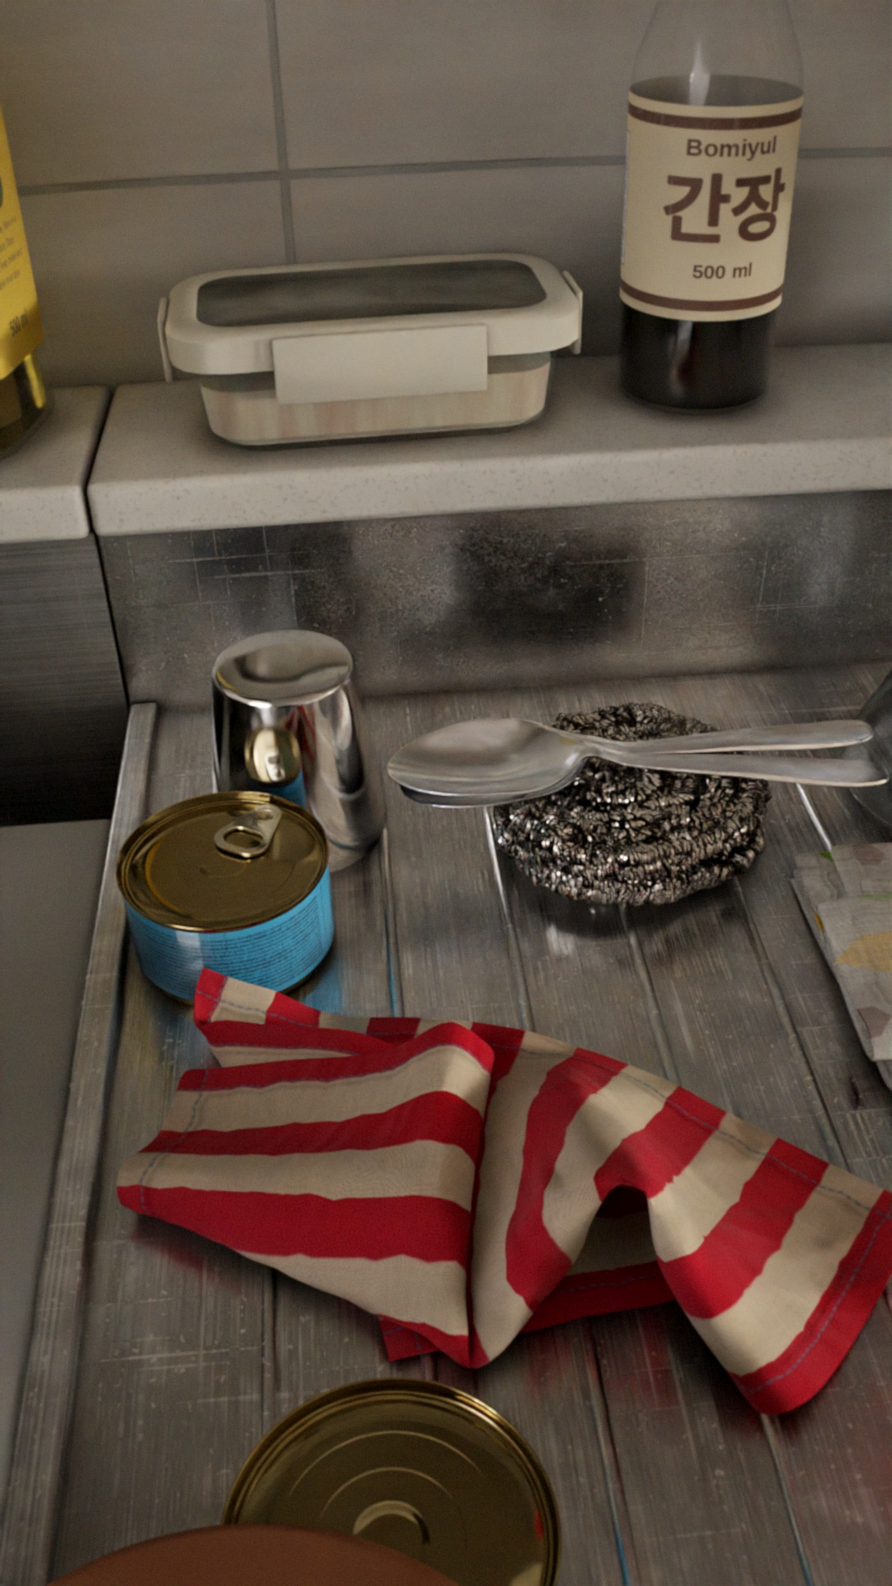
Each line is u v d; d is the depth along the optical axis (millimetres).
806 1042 417
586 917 464
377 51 515
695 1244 322
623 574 549
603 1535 302
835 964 434
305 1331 344
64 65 507
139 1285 355
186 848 444
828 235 573
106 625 542
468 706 567
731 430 524
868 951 434
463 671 571
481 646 564
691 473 516
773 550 549
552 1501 271
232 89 518
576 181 551
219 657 470
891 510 542
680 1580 293
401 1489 276
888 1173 378
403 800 518
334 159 538
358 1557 182
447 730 482
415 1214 343
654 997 432
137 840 449
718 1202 364
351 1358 338
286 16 505
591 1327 342
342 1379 333
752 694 569
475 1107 374
